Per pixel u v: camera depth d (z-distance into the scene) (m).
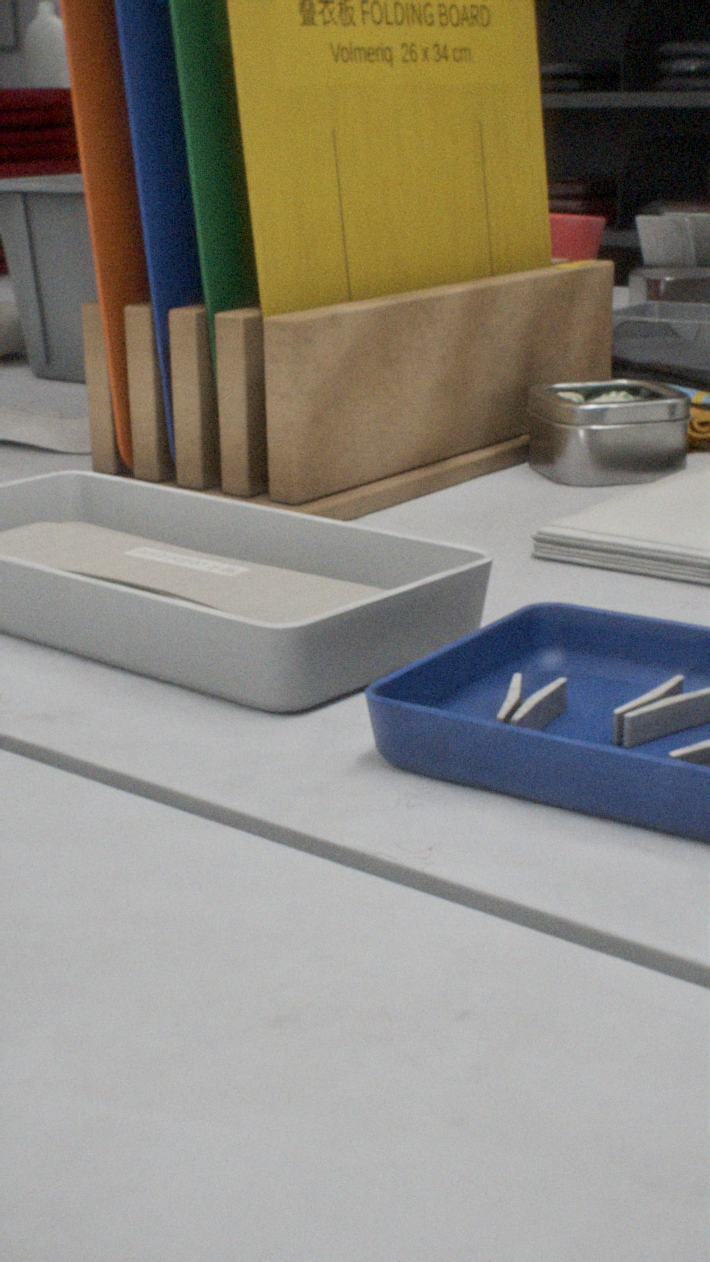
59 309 1.225
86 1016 0.397
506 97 0.965
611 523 0.771
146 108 0.829
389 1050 0.381
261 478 0.841
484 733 0.505
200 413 0.843
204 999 0.403
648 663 0.599
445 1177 0.336
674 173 4.073
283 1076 0.371
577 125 4.390
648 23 3.870
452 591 0.625
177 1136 0.351
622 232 3.895
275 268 0.822
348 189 0.861
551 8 4.356
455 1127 0.352
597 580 0.733
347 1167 0.340
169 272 0.850
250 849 0.482
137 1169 0.340
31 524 0.764
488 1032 0.387
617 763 0.482
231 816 0.513
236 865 0.472
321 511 0.819
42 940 0.433
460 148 0.934
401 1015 0.395
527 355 0.959
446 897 0.466
